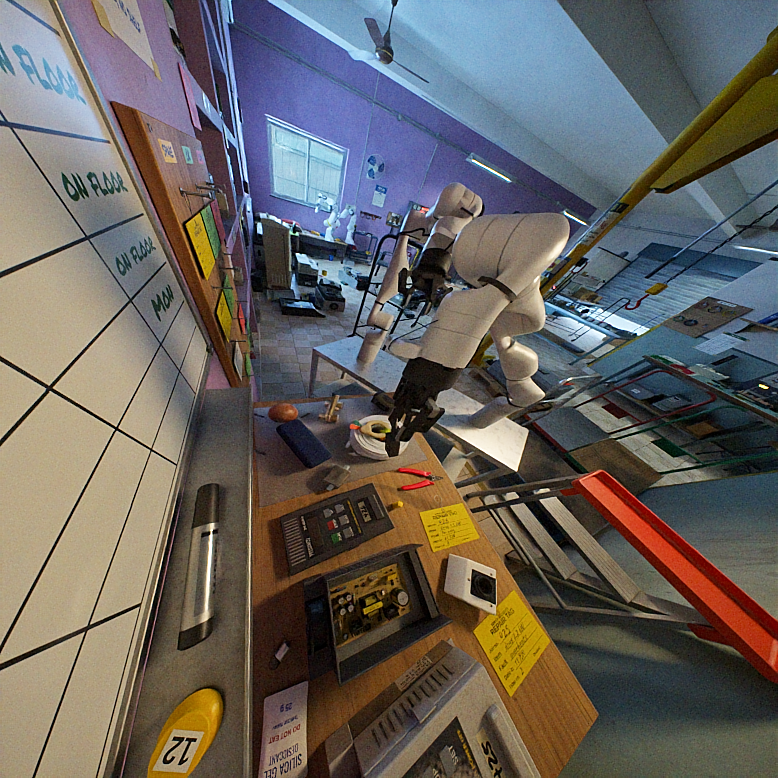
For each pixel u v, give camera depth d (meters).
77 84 0.145
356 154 4.185
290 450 0.560
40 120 0.116
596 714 0.350
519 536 1.047
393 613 0.330
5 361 0.090
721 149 1.180
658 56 1.937
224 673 0.148
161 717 0.132
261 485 0.481
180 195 0.299
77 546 0.111
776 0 1.443
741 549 0.707
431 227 0.611
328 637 0.302
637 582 0.711
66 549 0.106
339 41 2.689
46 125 0.119
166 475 0.200
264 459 0.526
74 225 0.130
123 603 0.136
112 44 0.216
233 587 0.179
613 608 0.638
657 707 0.389
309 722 0.283
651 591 0.655
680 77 2.102
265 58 3.104
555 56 2.328
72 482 0.112
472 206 0.477
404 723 0.257
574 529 0.700
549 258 0.205
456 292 0.242
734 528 0.828
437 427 0.921
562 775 0.345
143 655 0.142
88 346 0.131
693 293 5.224
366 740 0.255
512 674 0.359
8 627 0.082
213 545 0.185
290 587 0.372
